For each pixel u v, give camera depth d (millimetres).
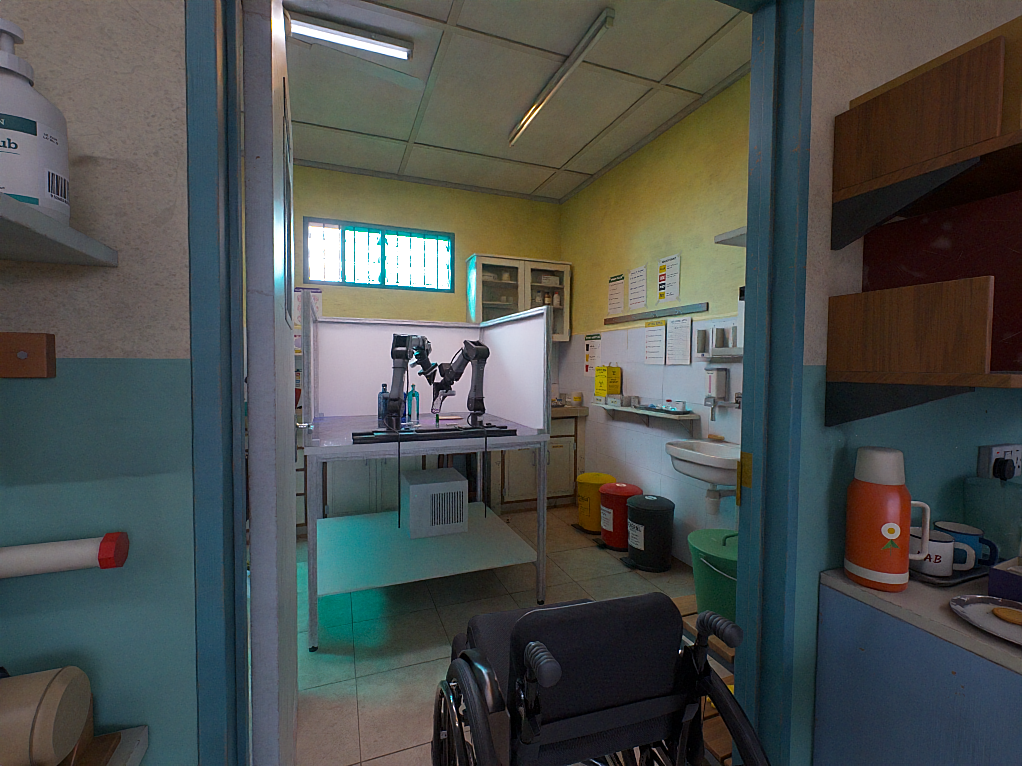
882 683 876
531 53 2305
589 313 3928
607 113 2873
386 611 2266
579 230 4084
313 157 3525
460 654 1104
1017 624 780
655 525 2694
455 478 2761
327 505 3245
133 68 533
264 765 734
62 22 508
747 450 1040
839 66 957
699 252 2735
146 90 538
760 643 1009
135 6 531
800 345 941
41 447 516
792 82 932
